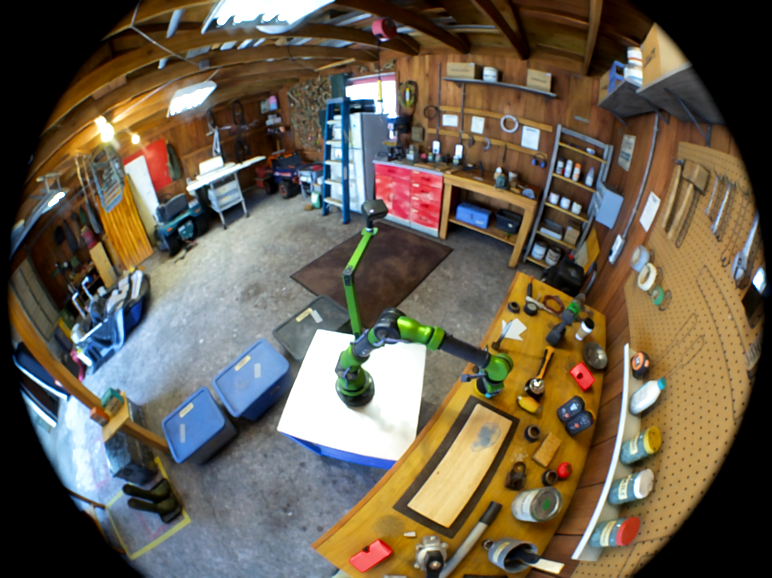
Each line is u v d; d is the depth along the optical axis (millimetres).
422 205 2991
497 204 2937
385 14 947
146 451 916
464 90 2216
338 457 1185
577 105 1469
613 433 426
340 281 2565
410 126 3019
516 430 629
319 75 3170
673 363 271
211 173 3253
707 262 190
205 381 1620
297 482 1130
